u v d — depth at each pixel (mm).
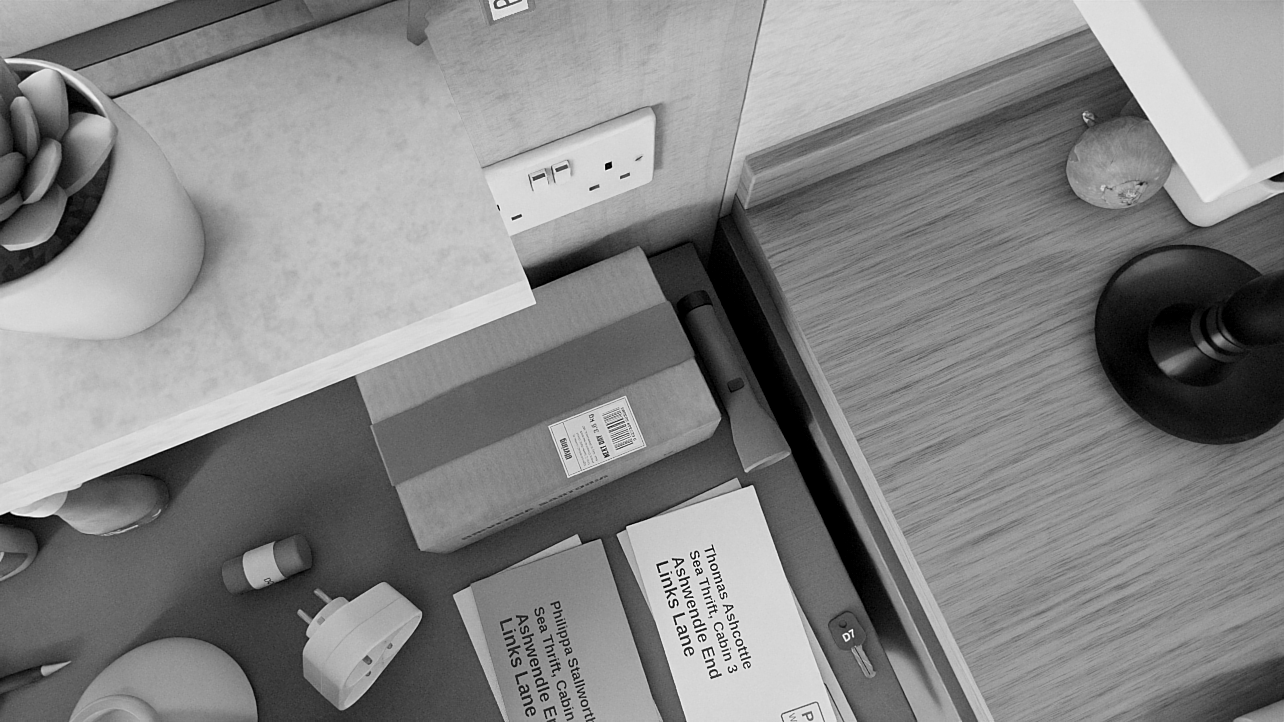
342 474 696
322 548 680
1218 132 255
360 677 612
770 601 666
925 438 644
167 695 602
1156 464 639
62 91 248
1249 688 598
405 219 322
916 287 675
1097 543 624
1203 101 257
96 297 265
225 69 338
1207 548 623
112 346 308
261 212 322
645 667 658
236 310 312
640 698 647
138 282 275
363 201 324
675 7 433
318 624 615
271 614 667
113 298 271
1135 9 266
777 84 552
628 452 609
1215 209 655
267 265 317
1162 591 615
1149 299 671
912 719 648
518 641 658
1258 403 646
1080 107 717
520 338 633
